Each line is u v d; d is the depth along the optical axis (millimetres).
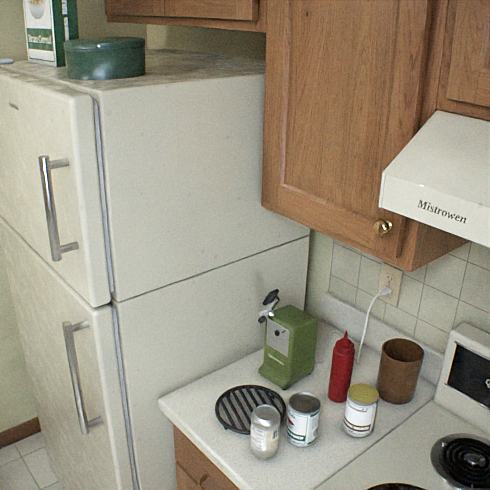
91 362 1309
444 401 1350
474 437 1249
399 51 931
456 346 1280
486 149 817
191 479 1415
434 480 1136
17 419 2373
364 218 1102
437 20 878
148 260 1251
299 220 1287
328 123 1110
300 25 1097
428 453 1211
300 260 1614
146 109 1114
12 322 2205
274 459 1205
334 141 1111
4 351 2223
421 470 1164
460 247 1292
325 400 1391
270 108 1233
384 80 980
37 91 1135
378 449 1226
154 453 1488
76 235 1155
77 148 1046
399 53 932
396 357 1430
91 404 1415
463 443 1216
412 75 924
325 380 1466
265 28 1205
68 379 1534
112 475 1456
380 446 1235
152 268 1266
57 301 1404
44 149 1185
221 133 1263
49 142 1148
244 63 1488
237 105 1265
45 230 1328
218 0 1274
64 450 1870
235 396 1377
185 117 1183
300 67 1129
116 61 1176
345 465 1191
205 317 1436
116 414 1346
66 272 1278
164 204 1227
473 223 770
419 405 1370
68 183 1115
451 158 835
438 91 915
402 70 937
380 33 955
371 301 1572
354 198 1112
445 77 897
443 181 811
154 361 1370
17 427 2376
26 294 1668
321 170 1161
